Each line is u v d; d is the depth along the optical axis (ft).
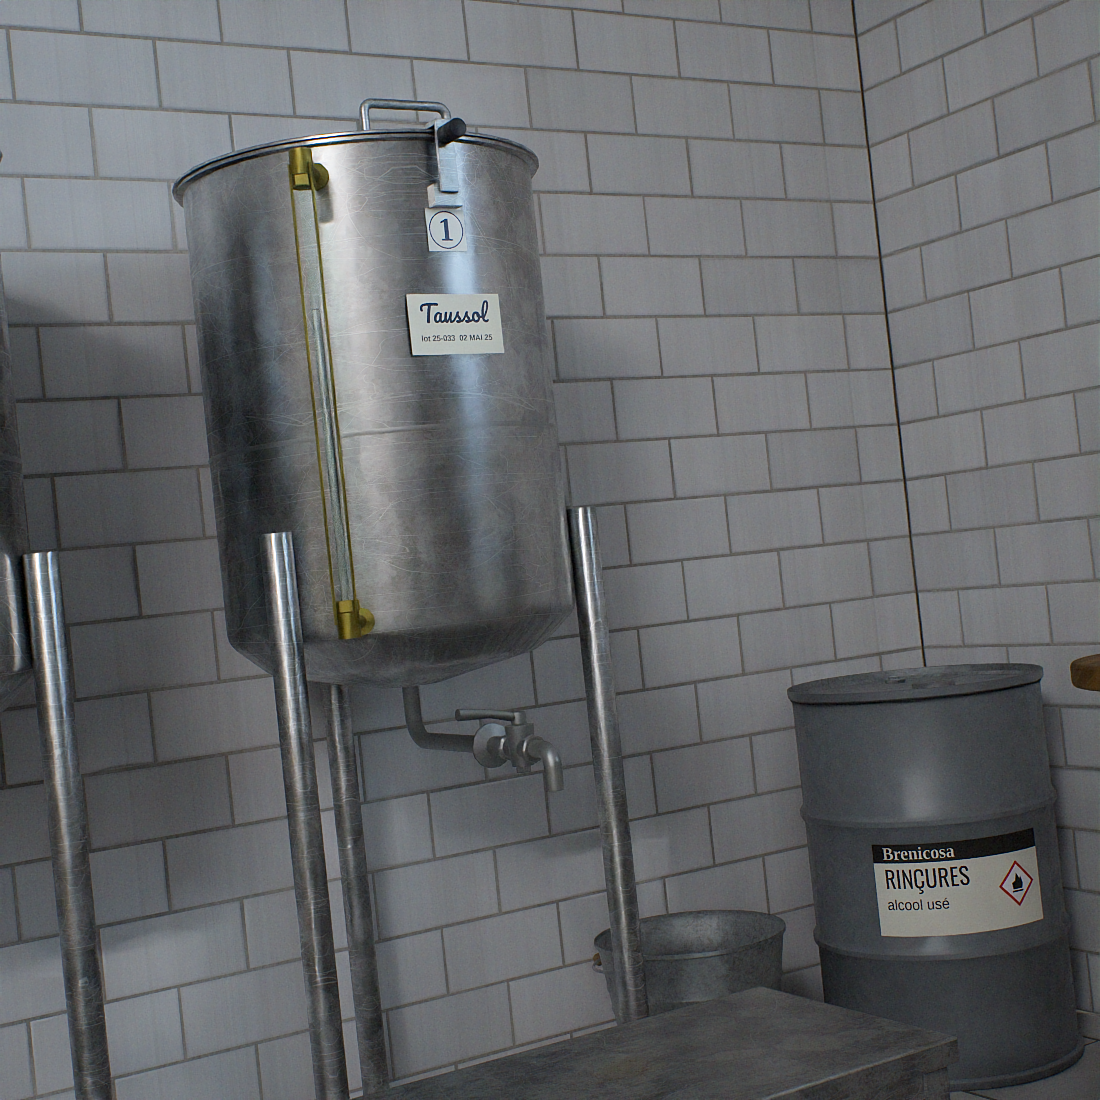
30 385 7.236
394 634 6.240
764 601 9.190
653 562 8.837
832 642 9.415
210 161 6.402
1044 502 8.879
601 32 8.895
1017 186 8.861
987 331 9.125
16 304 7.230
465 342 6.354
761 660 9.152
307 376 6.267
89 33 7.481
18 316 7.231
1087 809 8.797
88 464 7.342
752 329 9.278
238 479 6.471
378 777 7.944
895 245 9.681
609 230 8.833
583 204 8.761
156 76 7.626
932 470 9.572
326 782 7.807
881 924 8.013
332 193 6.251
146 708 7.399
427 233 6.303
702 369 9.083
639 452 8.835
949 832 7.894
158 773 7.407
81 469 7.325
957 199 9.242
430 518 6.257
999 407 9.099
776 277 9.388
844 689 8.879
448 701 8.161
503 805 8.276
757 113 9.401
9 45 7.295
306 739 6.210
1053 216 8.670
